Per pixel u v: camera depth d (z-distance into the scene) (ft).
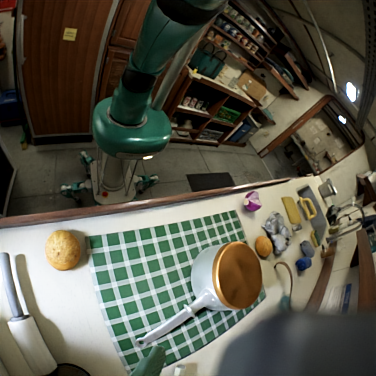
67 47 1.674
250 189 2.003
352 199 4.720
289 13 2.159
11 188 2.402
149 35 0.626
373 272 0.694
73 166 3.719
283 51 4.003
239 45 4.184
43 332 0.397
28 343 0.250
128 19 2.043
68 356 0.389
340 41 1.524
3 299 0.344
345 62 2.112
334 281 1.562
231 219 1.540
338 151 10.437
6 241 0.521
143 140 1.795
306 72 5.146
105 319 0.640
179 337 0.763
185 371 0.575
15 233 0.582
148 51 0.770
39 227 0.700
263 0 2.119
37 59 1.492
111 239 0.920
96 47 1.989
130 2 1.677
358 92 2.659
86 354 0.455
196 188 5.591
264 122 9.146
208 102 5.224
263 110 8.537
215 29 3.669
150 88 1.568
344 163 5.456
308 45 3.241
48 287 0.569
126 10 1.822
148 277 0.914
